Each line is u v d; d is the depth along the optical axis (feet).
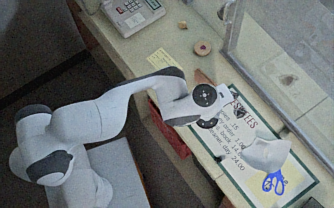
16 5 6.724
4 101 8.551
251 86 5.222
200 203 7.723
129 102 8.226
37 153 3.204
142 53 5.523
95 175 4.726
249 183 4.739
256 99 5.177
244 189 4.712
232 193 4.700
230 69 5.369
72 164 4.030
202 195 7.401
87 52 9.000
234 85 5.268
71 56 8.769
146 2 5.638
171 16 5.755
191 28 5.659
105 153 5.618
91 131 3.246
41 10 7.160
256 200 4.655
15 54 7.639
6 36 7.135
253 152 4.881
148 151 8.187
